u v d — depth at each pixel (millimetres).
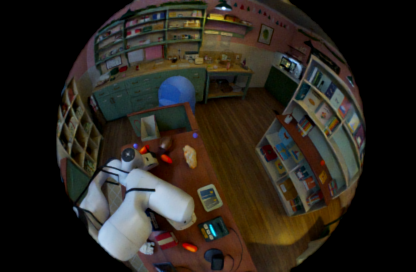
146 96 1974
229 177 1692
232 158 1893
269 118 2637
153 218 503
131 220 189
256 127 2389
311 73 837
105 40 1009
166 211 282
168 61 1954
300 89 1027
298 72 2627
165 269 258
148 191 289
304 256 547
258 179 1706
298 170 1245
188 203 309
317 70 760
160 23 1379
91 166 1198
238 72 2219
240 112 2616
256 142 2147
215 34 1893
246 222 1296
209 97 2565
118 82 1480
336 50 822
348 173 564
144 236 189
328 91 758
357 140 434
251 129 2335
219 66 2228
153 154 730
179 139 892
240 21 1666
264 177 1733
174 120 1259
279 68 2745
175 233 502
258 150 1909
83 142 1077
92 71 1343
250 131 2298
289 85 2640
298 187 1182
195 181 715
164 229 505
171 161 750
